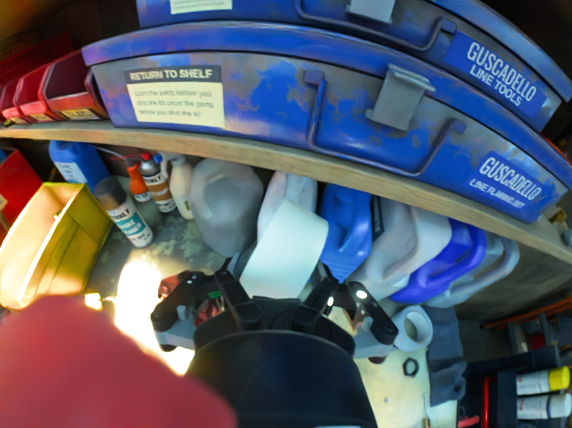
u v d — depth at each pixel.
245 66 0.103
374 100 0.105
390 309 0.478
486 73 0.081
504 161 0.103
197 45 0.092
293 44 0.088
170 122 0.141
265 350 0.054
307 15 0.090
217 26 0.083
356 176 0.144
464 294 0.388
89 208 0.431
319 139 0.136
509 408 0.241
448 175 0.131
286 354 0.053
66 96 0.122
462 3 0.055
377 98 0.104
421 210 0.296
